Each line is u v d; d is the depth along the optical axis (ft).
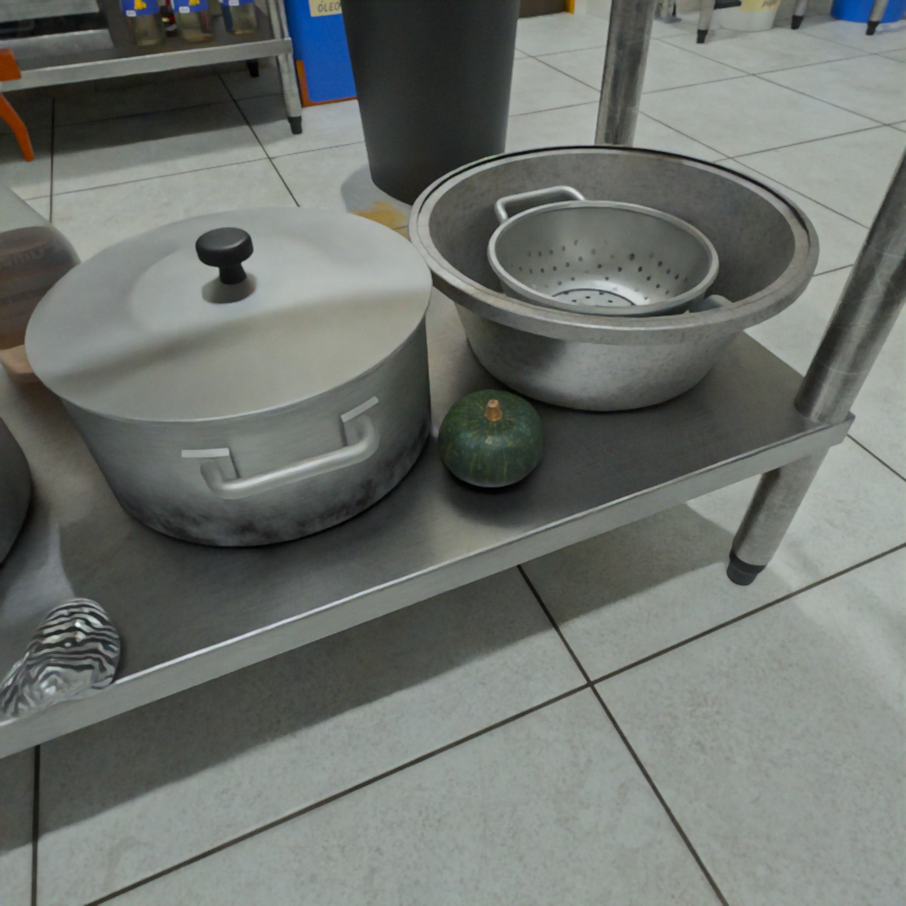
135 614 1.277
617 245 1.952
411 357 1.351
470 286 1.426
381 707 1.877
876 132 4.953
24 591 1.321
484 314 1.411
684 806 1.675
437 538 1.393
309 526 1.372
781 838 1.619
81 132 5.344
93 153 5.006
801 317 3.227
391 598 1.342
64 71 4.358
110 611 1.283
